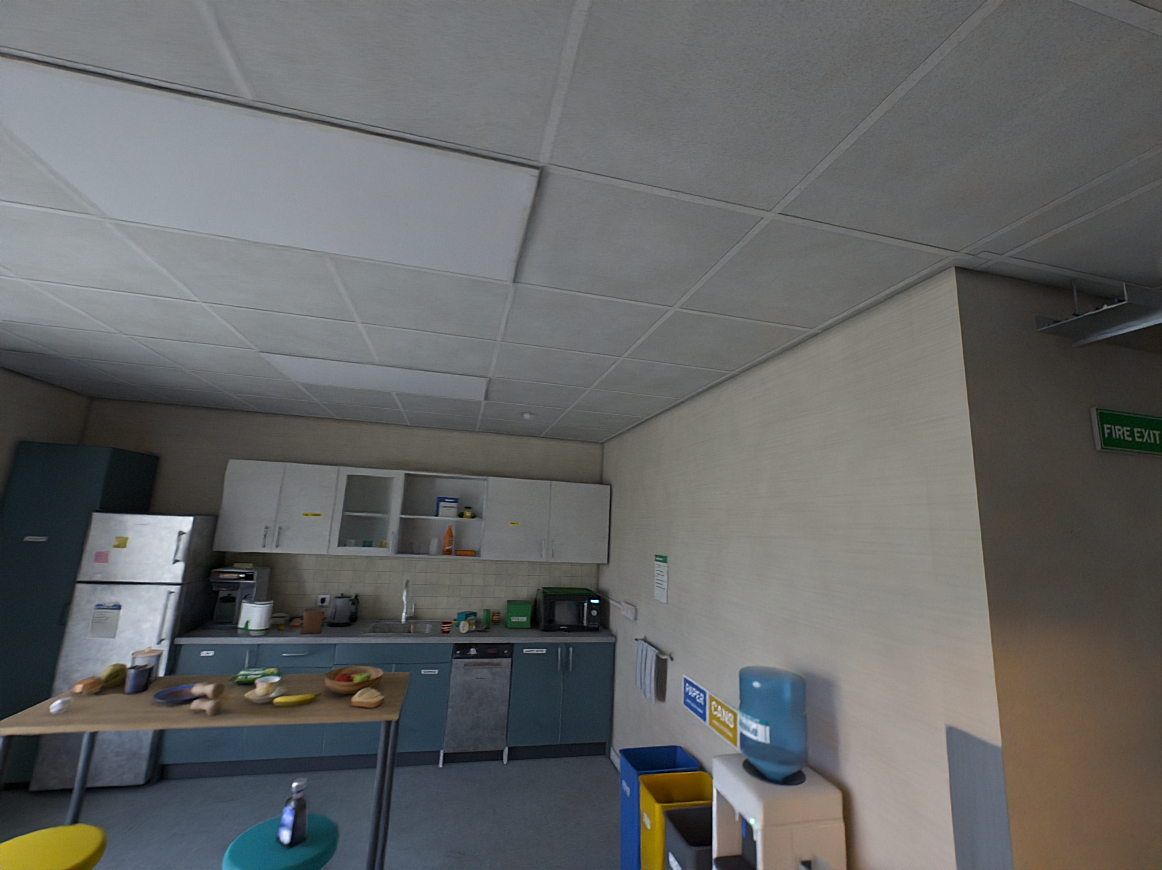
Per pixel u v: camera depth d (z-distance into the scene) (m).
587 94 0.956
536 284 1.731
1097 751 1.306
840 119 0.984
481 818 3.045
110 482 3.495
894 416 1.640
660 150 1.089
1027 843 1.211
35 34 0.890
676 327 2.038
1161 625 1.435
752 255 1.482
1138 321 1.340
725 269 1.569
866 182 1.154
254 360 2.789
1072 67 0.854
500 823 3.005
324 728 3.497
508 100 0.979
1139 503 1.497
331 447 4.370
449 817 3.039
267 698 2.053
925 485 1.508
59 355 2.885
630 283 1.690
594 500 4.507
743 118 0.994
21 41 0.905
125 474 3.644
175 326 2.318
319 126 1.055
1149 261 1.410
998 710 1.256
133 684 2.096
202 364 2.921
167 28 0.866
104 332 2.445
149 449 4.043
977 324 1.464
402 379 2.992
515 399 3.380
